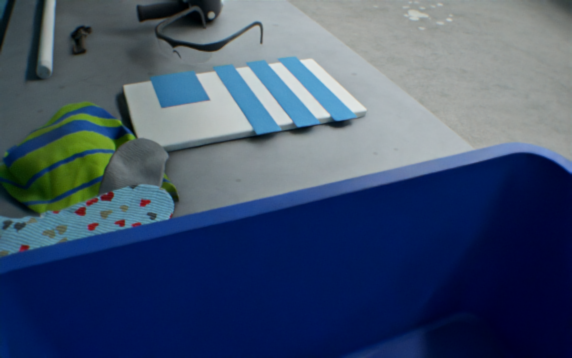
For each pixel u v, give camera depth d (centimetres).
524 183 35.6
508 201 36.7
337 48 94.3
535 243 36.3
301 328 35.2
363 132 69.4
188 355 32.1
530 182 35.3
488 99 115.5
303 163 62.6
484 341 41.2
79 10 110.1
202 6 98.9
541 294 36.1
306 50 92.7
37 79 79.9
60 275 24.7
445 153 66.0
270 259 30.0
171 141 63.4
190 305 29.5
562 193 33.3
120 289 26.7
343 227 31.0
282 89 76.1
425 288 39.0
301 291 32.9
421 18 162.9
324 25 150.7
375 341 40.5
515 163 34.8
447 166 32.1
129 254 25.7
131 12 108.6
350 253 32.7
